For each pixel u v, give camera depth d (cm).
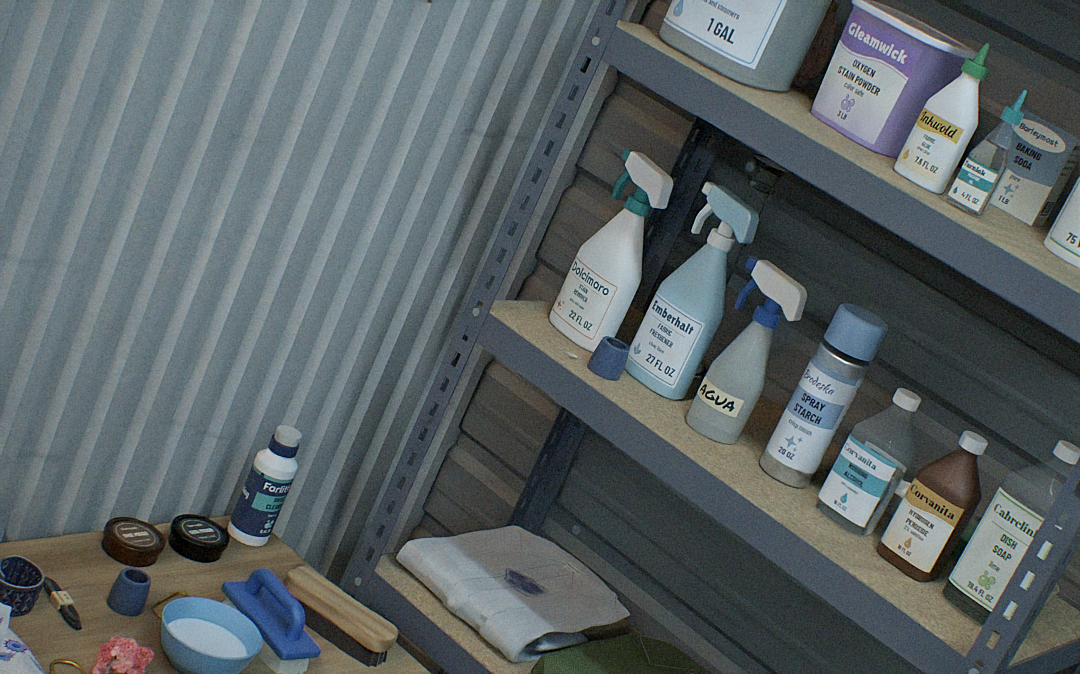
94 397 221.5
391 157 238.8
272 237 228.0
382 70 228.8
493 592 243.3
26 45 186.6
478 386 280.9
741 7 215.4
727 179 254.2
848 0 242.7
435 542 249.5
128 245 210.6
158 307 219.6
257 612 219.2
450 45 234.0
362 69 224.4
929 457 236.8
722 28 216.8
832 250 244.7
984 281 192.8
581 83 223.1
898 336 239.2
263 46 211.6
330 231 236.8
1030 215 213.2
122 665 199.7
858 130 214.4
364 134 232.5
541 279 275.9
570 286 235.8
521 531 264.3
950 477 206.2
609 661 239.5
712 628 258.9
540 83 251.7
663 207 229.9
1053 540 188.5
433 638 238.5
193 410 234.2
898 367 239.2
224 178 218.2
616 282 231.2
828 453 237.5
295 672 216.9
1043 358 228.9
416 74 233.9
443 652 237.5
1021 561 190.6
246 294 230.1
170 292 221.7
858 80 214.6
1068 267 197.9
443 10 231.2
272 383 243.8
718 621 256.1
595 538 270.8
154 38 197.3
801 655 248.2
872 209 200.4
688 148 253.1
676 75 215.2
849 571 203.1
